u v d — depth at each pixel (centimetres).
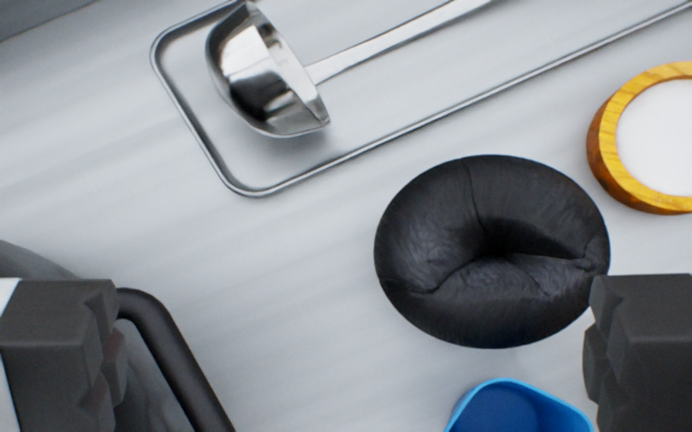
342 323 65.0
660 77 59.9
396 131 64.2
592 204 58.5
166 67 64.9
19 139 65.7
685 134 60.6
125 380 13.5
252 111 57.6
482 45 64.0
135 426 45.4
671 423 12.0
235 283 65.3
